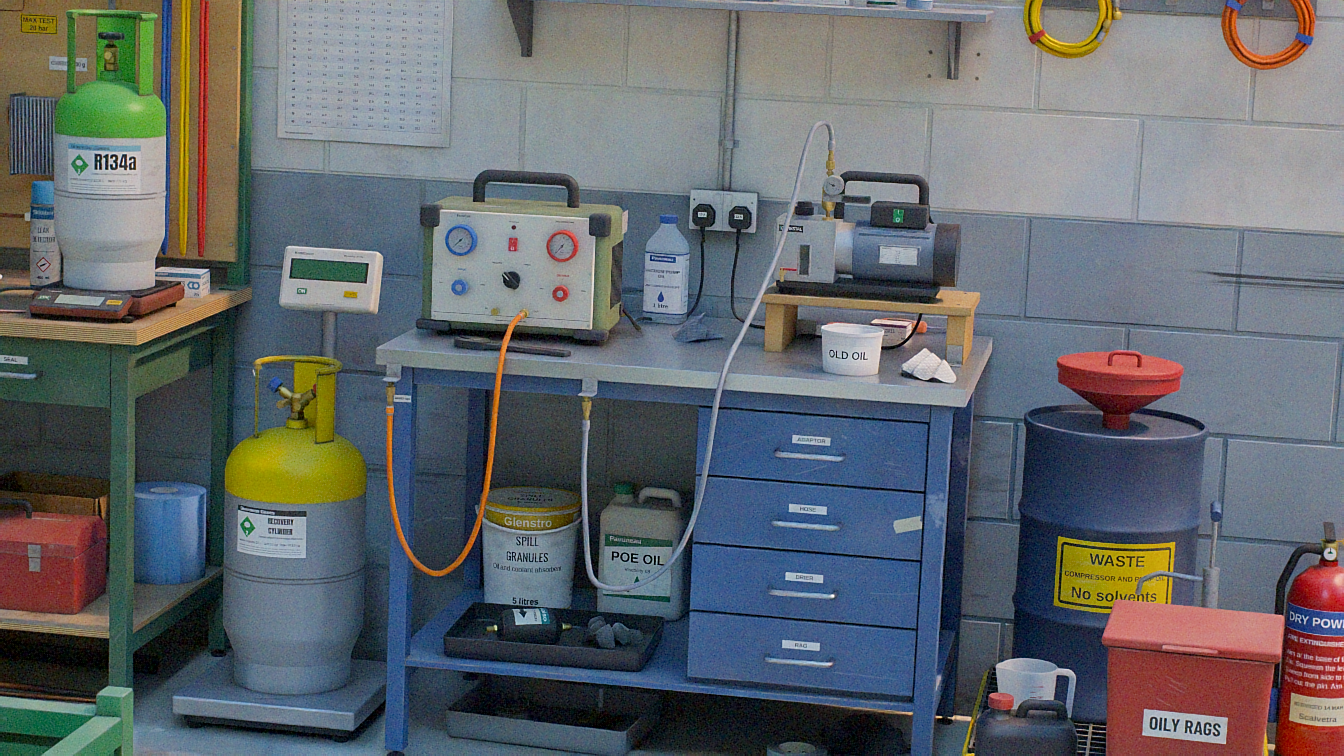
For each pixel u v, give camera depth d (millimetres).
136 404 6456
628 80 6123
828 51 6036
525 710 5936
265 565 5828
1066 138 5969
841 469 5473
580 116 6156
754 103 6080
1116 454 5611
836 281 5706
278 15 6245
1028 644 5778
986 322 6062
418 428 6342
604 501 6285
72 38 5760
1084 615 5677
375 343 6325
